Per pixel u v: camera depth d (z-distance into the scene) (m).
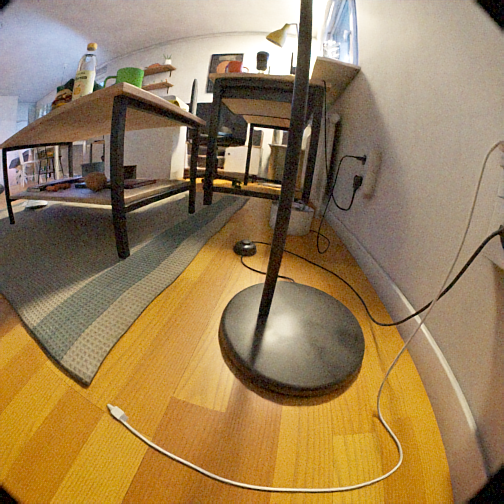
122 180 0.388
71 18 0.676
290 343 0.260
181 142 1.805
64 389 0.143
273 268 0.269
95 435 0.111
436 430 0.106
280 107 0.929
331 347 0.254
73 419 0.115
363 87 0.576
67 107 0.290
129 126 0.672
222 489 0.094
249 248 0.557
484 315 0.121
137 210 0.862
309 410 0.184
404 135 0.354
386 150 0.458
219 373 0.231
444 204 0.235
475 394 0.084
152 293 0.351
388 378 0.214
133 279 0.381
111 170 0.362
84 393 0.152
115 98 0.293
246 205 1.173
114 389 0.174
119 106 0.301
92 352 0.204
